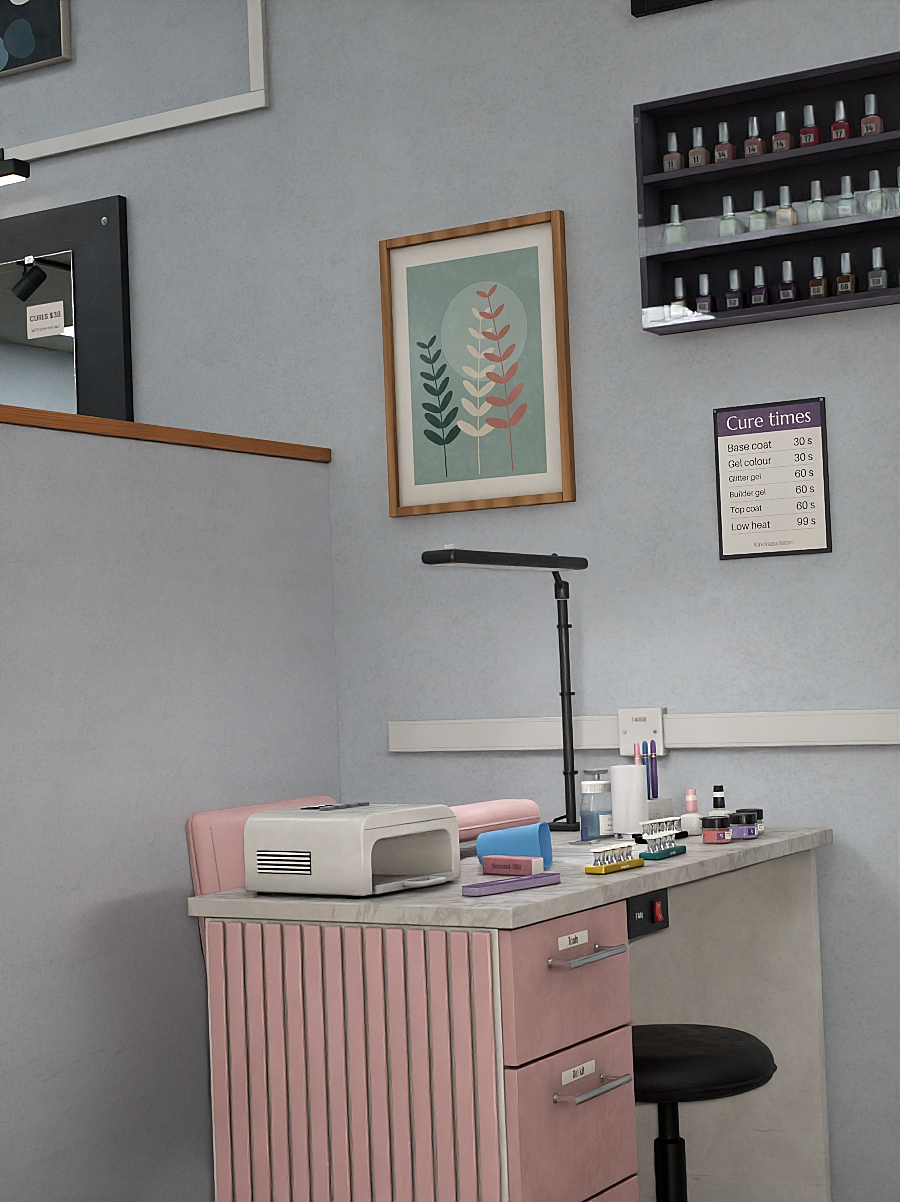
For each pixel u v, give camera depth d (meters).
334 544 3.882
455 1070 2.414
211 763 3.527
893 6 3.304
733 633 3.443
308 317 3.919
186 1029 3.429
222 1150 2.598
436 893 2.568
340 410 3.877
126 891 3.314
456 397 3.728
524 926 2.418
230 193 4.023
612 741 3.537
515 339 3.662
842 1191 3.331
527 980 2.414
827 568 3.355
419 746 3.749
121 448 3.361
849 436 3.337
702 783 3.471
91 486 3.291
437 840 2.711
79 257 4.195
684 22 3.502
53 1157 3.132
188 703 3.480
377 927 2.484
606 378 3.576
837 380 3.349
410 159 3.798
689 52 3.496
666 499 3.512
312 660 3.810
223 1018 2.599
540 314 3.635
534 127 3.657
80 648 3.248
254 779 3.633
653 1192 3.452
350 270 3.868
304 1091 2.531
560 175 3.628
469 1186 2.402
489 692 3.697
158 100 4.123
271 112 3.971
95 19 4.215
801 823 3.375
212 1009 2.608
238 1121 2.585
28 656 3.142
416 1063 2.443
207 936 2.623
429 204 3.775
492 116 3.704
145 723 3.378
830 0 3.361
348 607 3.863
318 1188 2.518
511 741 3.645
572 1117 2.495
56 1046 3.151
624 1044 2.629
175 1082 3.397
